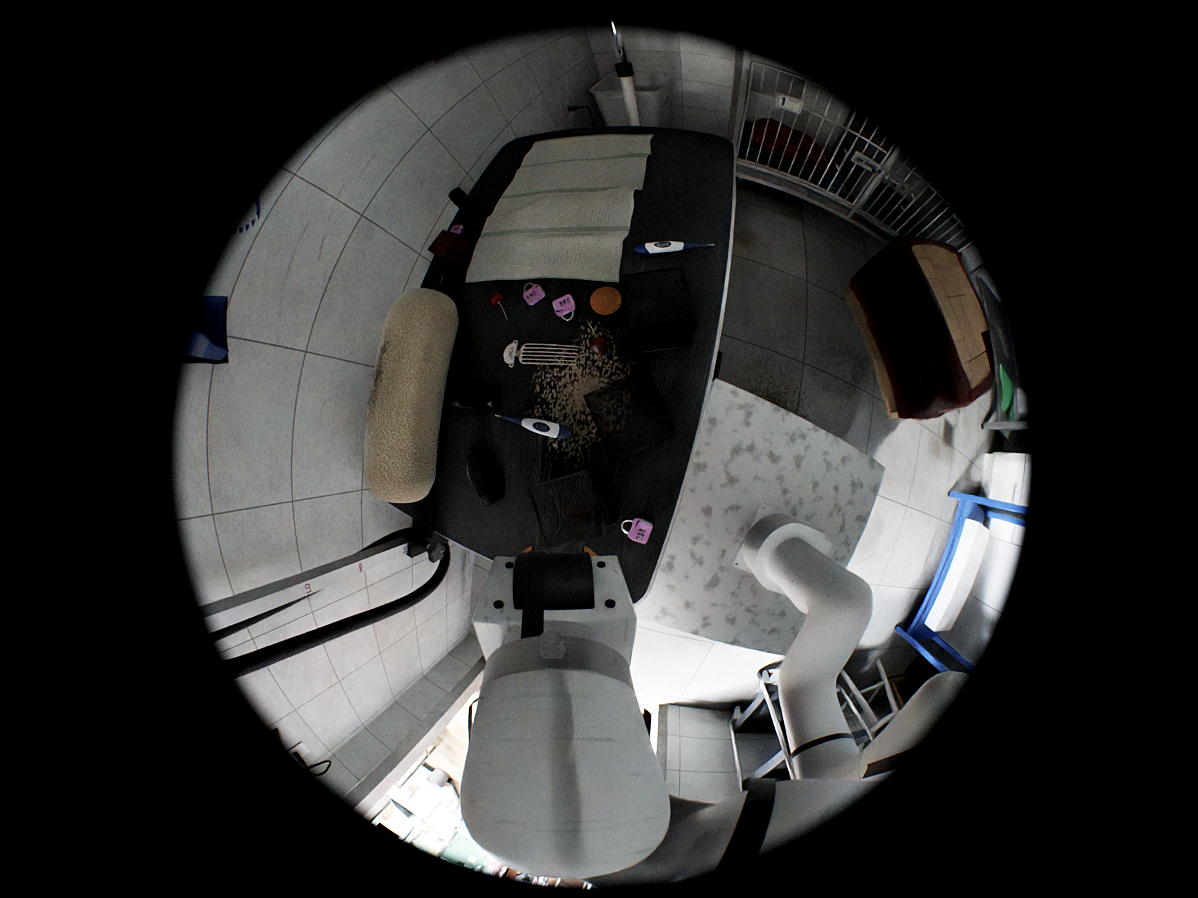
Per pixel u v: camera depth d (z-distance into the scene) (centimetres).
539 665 8.9
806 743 10.9
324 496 40.3
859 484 39.6
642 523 35.6
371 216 28.8
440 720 62.7
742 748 66.8
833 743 9.0
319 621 36.0
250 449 21.1
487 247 39.5
